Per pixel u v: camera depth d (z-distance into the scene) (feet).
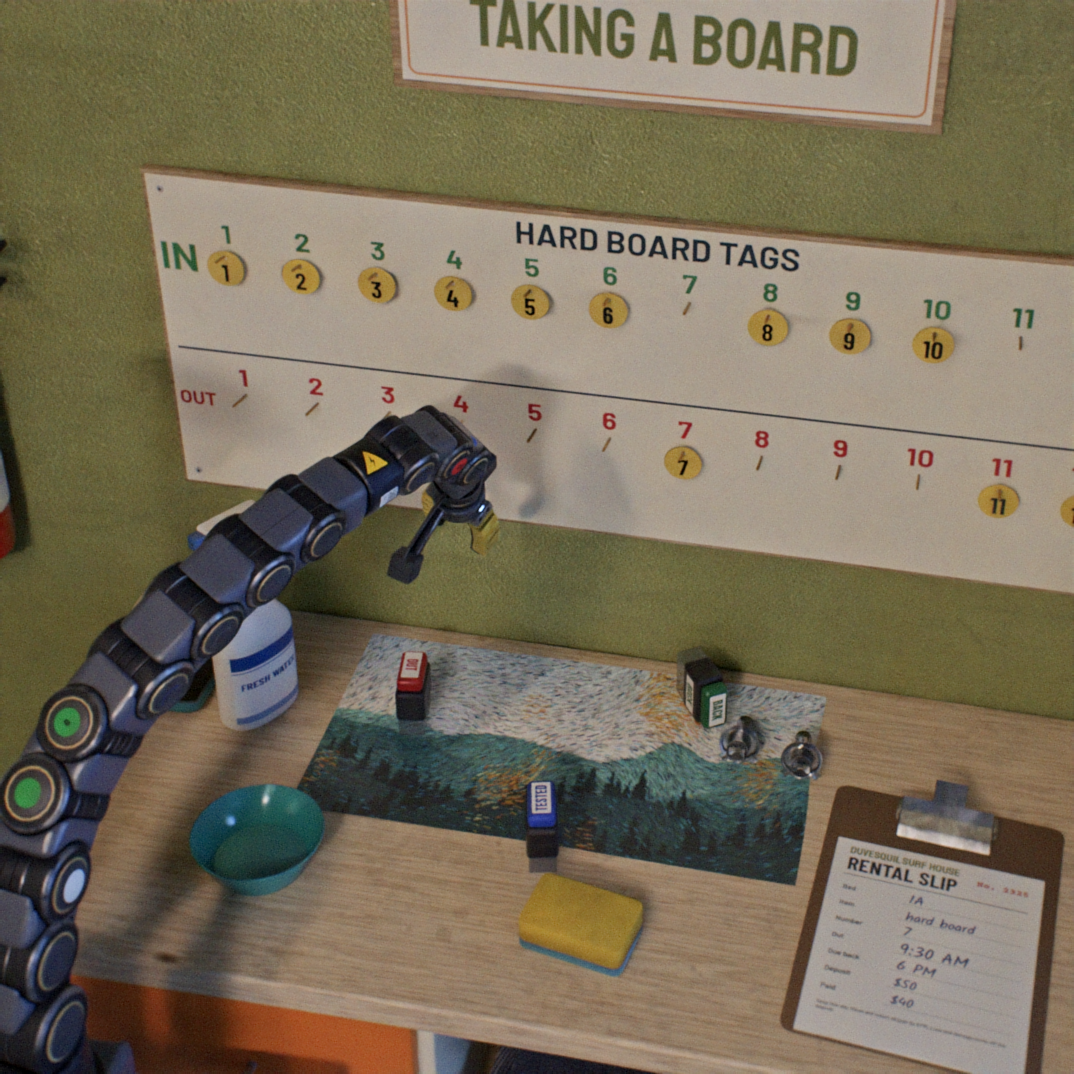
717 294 6.288
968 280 6.079
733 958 6.048
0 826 4.794
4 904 4.757
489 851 6.412
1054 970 6.029
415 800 6.601
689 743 6.833
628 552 6.985
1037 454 6.362
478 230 6.346
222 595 4.870
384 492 5.191
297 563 5.047
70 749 4.786
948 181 5.968
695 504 6.752
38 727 4.824
